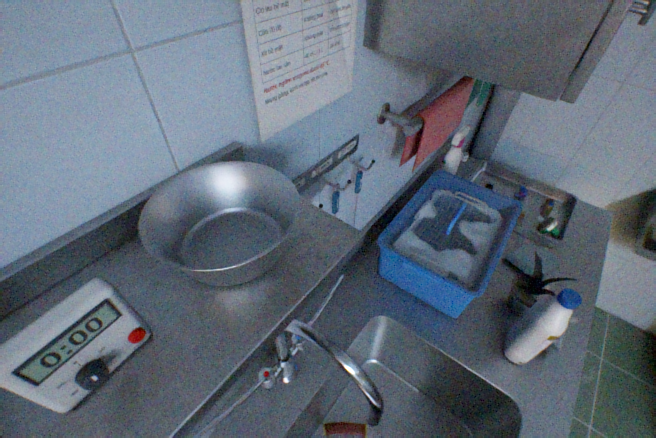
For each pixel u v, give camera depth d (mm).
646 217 1398
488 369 783
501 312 891
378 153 797
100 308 207
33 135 241
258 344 263
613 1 334
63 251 284
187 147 355
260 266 282
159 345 259
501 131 1599
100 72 257
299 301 292
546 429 698
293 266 318
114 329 225
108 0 240
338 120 579
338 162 641
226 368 249
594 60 370
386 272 922
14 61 215
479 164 1297
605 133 1429
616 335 1817
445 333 843
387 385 1002
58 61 234
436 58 472
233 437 667
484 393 798
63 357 198
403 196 1096
